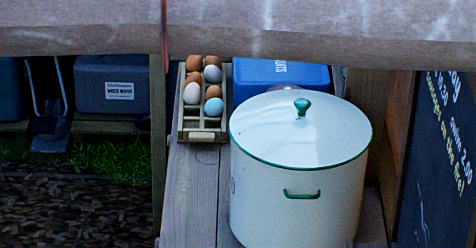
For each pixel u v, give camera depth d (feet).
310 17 2.608
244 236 6.548
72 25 2.619
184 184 7.167
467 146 4.209
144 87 12.674
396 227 5.868
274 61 8.085
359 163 6.244
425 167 5.104
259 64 8.038
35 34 2.640
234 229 6.650
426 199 5.053
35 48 2.688
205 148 7.547
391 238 5.920
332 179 6.137
